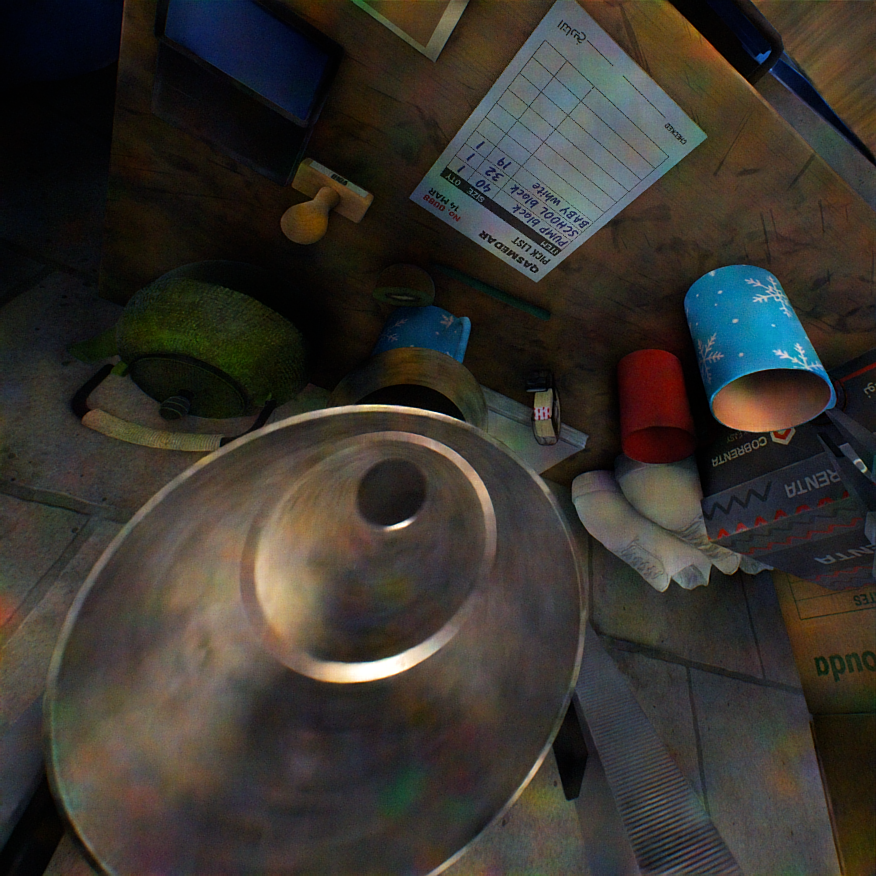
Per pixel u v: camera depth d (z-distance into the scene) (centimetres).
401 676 6.8
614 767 5.2
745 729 69.1
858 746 53.2
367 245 43.1
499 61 31.4
